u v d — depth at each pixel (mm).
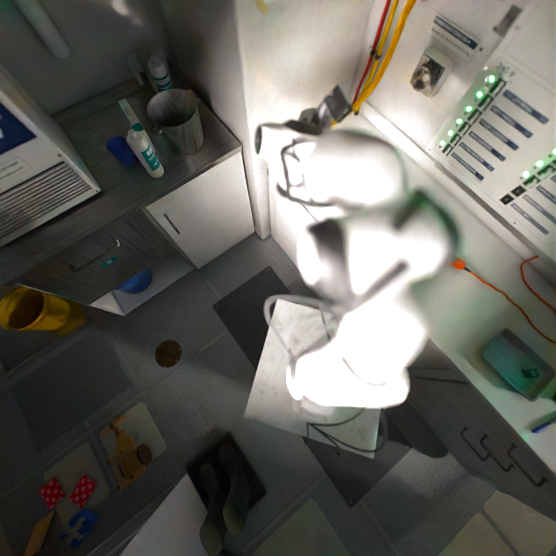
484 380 896
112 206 1067
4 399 1673
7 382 1704
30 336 1782
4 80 786
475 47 791
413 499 1503
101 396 1676
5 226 932
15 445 1594
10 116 721
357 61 1130
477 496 1506
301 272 1929
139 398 1672
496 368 879
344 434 821
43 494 1500
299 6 791
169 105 1085
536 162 725
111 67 1141
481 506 1492
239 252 1980
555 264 841
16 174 839
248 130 1062
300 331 919
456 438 1332
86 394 1675
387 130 1201
